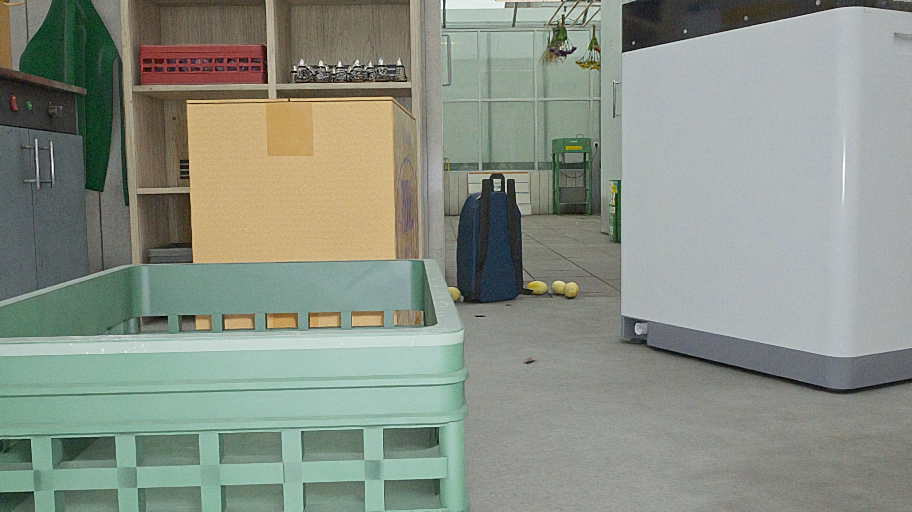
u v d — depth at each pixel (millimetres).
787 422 1683
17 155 2346
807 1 1896
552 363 2254
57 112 2574
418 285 805
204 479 421
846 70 1831
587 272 4435
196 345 415
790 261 1974
